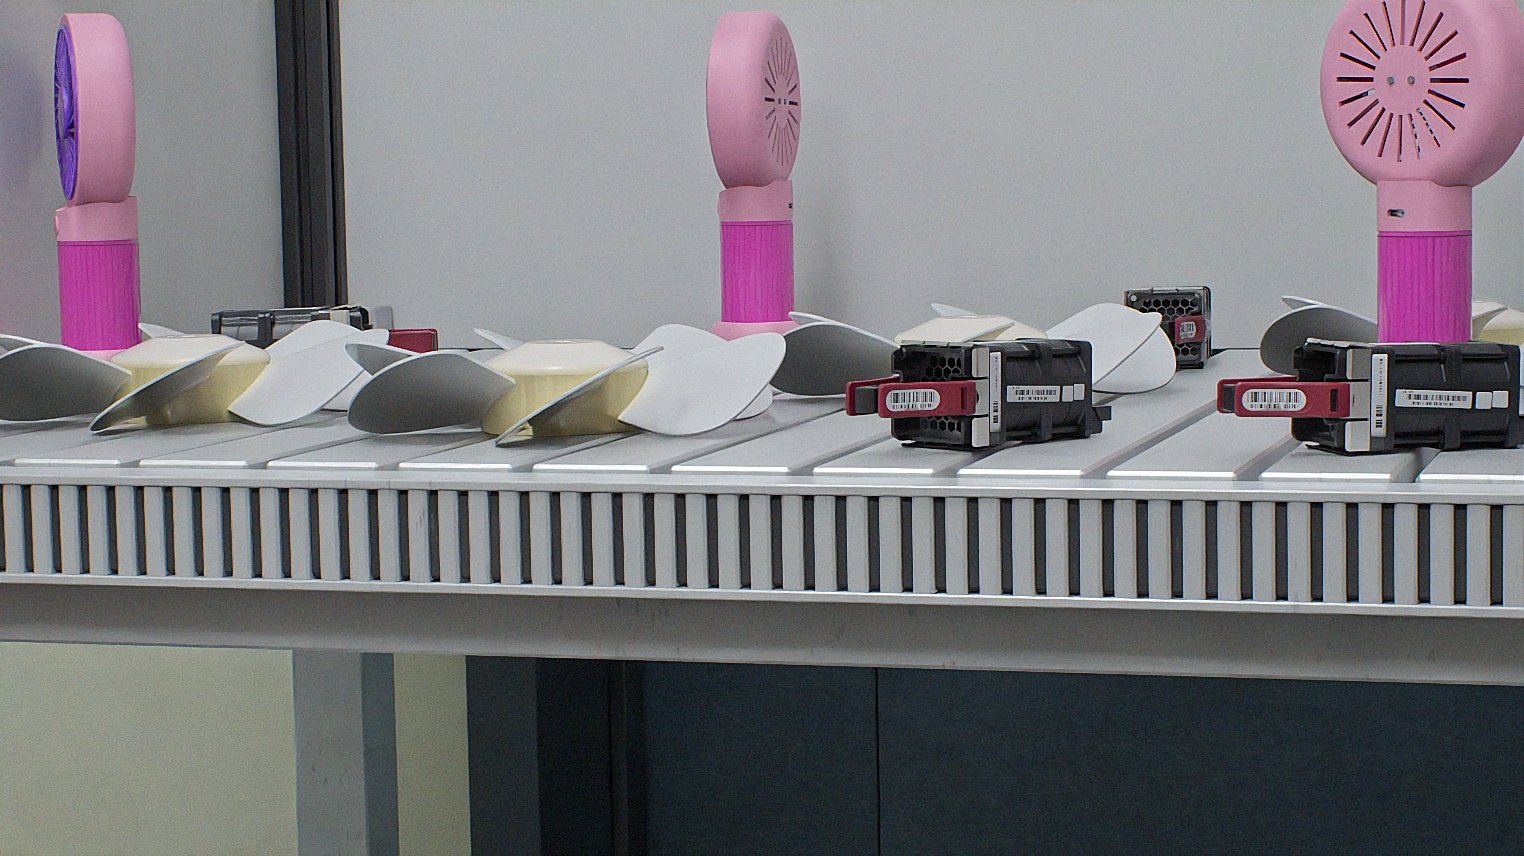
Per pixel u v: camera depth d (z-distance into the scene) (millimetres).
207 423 1485
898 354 1304
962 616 1234
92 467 1322
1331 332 1589
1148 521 1171
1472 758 2118
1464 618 1180
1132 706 2178
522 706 2110
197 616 1326
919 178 1894
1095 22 1856
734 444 1360
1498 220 1802
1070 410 1323
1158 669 1214
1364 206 1822
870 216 1904
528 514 1241
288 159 1974
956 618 1235
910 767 2226
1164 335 1577
